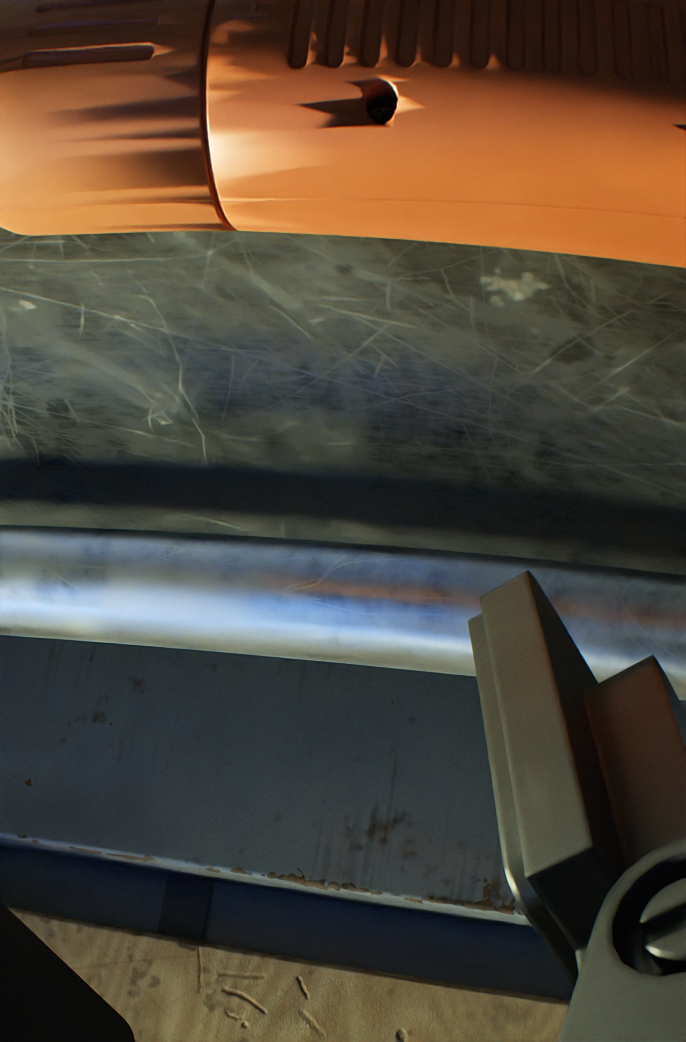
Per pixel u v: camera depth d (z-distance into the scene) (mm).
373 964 360
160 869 369
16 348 232
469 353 202
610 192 112
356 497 271
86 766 365
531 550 277
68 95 121
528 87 106
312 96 113
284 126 116
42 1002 135
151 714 363
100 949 360
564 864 73
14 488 304
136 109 120
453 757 337
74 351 230
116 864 378
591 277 171
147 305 209
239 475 272
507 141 110
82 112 122
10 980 133
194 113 118
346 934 364
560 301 180
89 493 298
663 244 118
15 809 368
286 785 348
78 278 204
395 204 123
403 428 234
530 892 77
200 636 268
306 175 121
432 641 249
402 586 249
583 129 106
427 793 337
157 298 206
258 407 239
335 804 343
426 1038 329
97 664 372
